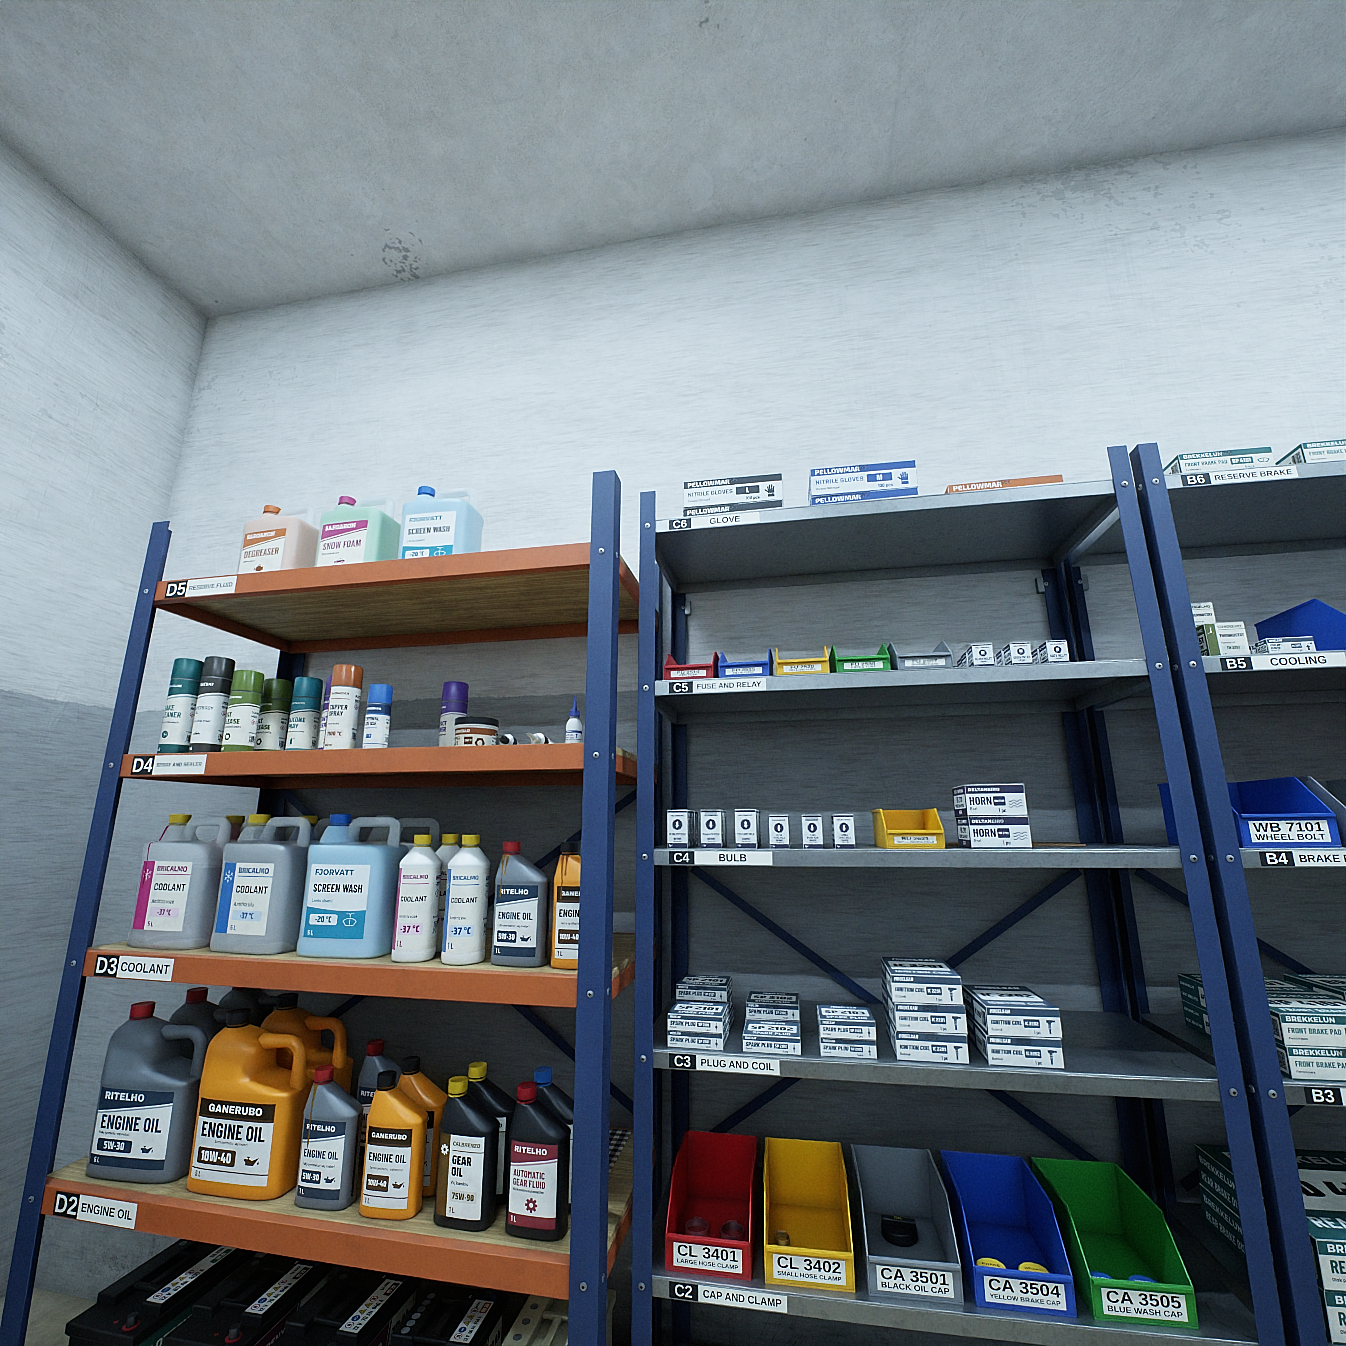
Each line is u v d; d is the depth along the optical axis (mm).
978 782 1535
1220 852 1057
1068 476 1664
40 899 1801
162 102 1690
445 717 1562
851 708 1605
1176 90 1666
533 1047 1588
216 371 2359
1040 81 1653
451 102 1706
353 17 1516
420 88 1671
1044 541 1508
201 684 1473
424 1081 1271
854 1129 1417
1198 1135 1296
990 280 1838
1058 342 1755
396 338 2223
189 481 2255
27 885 1771
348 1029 1687
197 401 2342
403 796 1813
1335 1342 897
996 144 1814
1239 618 1507
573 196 1973
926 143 1814
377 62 1610
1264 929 1356
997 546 1536
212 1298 1258
